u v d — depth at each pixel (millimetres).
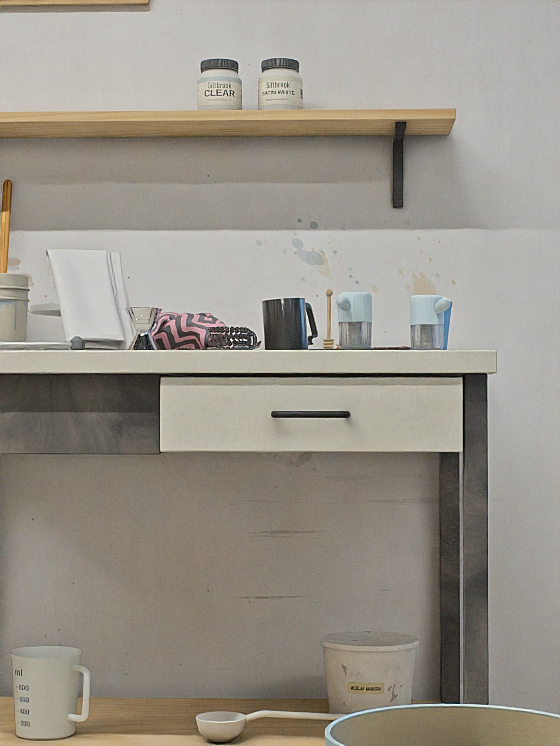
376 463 2827
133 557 2841
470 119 2835
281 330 2331
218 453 2839
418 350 2217
